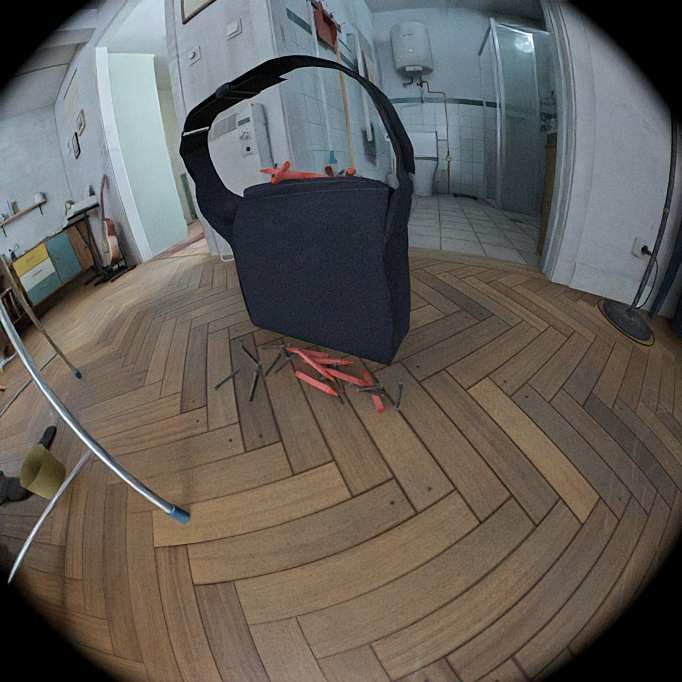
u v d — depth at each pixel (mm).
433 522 227
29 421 364
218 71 566
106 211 1469
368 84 154
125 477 206
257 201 427
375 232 325
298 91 666
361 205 327
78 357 631
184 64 544
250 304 567
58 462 260
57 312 1307
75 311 1130
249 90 203
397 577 179
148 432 374
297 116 715
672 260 238
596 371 325
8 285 1069
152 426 386
